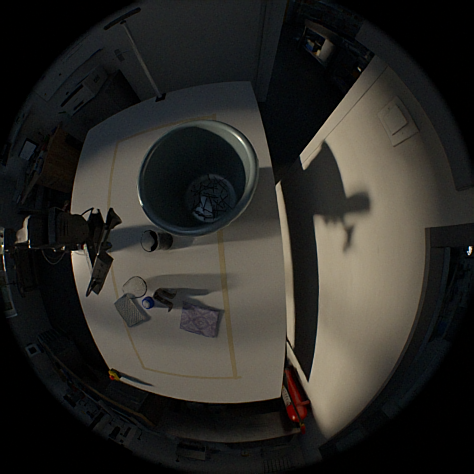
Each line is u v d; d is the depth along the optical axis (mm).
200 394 517
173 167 423
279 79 1384
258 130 592
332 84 1330
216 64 772
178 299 553
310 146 513
